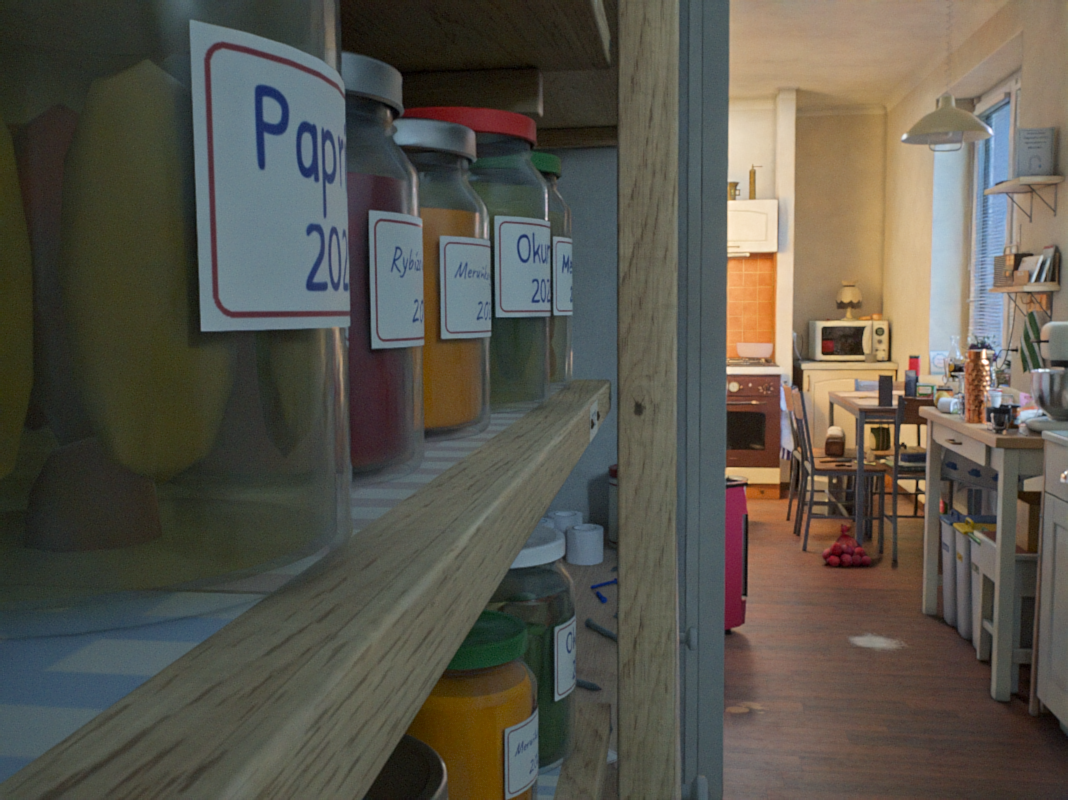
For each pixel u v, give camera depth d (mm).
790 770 2711
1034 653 3034
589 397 552
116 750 110
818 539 5418
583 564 1500
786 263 6777
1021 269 4132
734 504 3790
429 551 201
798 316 7456
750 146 6934
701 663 1733
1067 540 2780
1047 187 4116
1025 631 3563
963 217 5932
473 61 650
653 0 651
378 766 149
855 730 2964
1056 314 4013
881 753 2810
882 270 7341
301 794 118
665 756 695
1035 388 3187
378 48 616
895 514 4947
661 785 697
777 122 6828
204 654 141
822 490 5863
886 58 5931
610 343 1710
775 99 6883
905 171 6654
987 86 5558
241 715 120
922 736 2919
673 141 657
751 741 2895
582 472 1737
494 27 573
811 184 7358
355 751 138
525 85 666
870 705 3150
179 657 138
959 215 5934
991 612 3570
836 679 3373
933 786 2614
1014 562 3134
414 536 214
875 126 7259
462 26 570
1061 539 2820
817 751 2826
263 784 107
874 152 7276
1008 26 4609
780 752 2821
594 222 1696
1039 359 4134
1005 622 3154
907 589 4442
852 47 5673
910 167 6513
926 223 6093
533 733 512
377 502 250
